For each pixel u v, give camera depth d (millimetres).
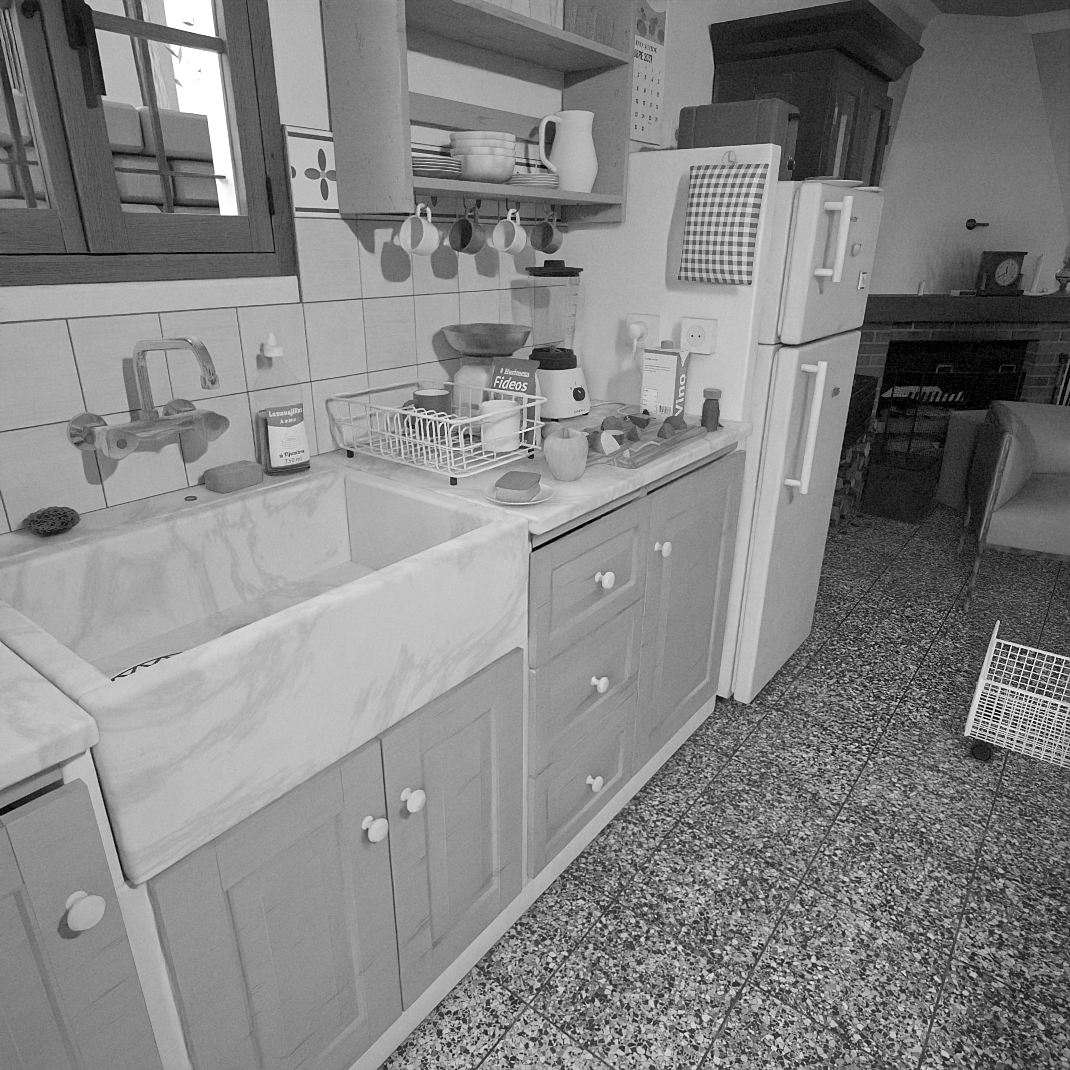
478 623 1186
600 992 1434
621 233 1957
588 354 2129
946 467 4094
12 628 867
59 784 753
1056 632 2783
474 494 1338
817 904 1629
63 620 1098
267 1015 1022
